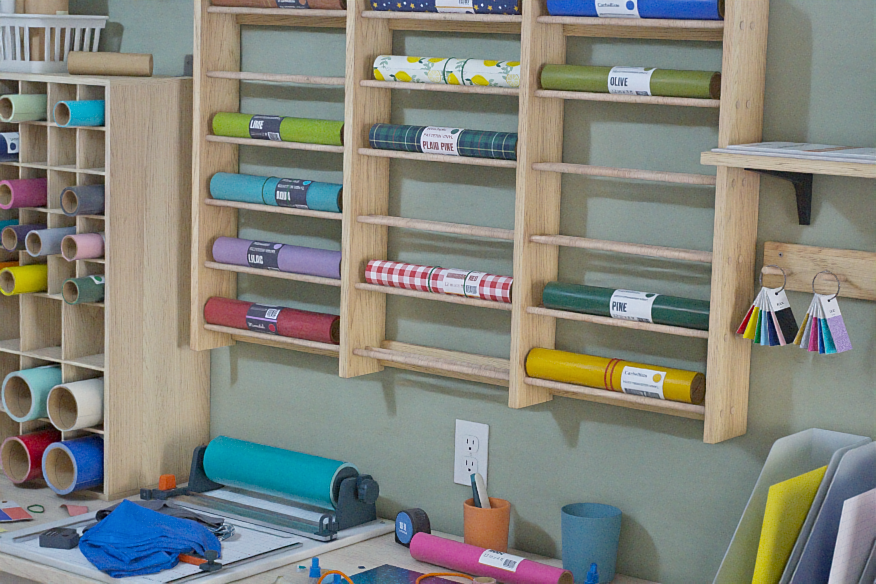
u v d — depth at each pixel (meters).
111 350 3.467
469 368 3.184
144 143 3.475
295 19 3.440
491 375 3.154
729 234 2.858
